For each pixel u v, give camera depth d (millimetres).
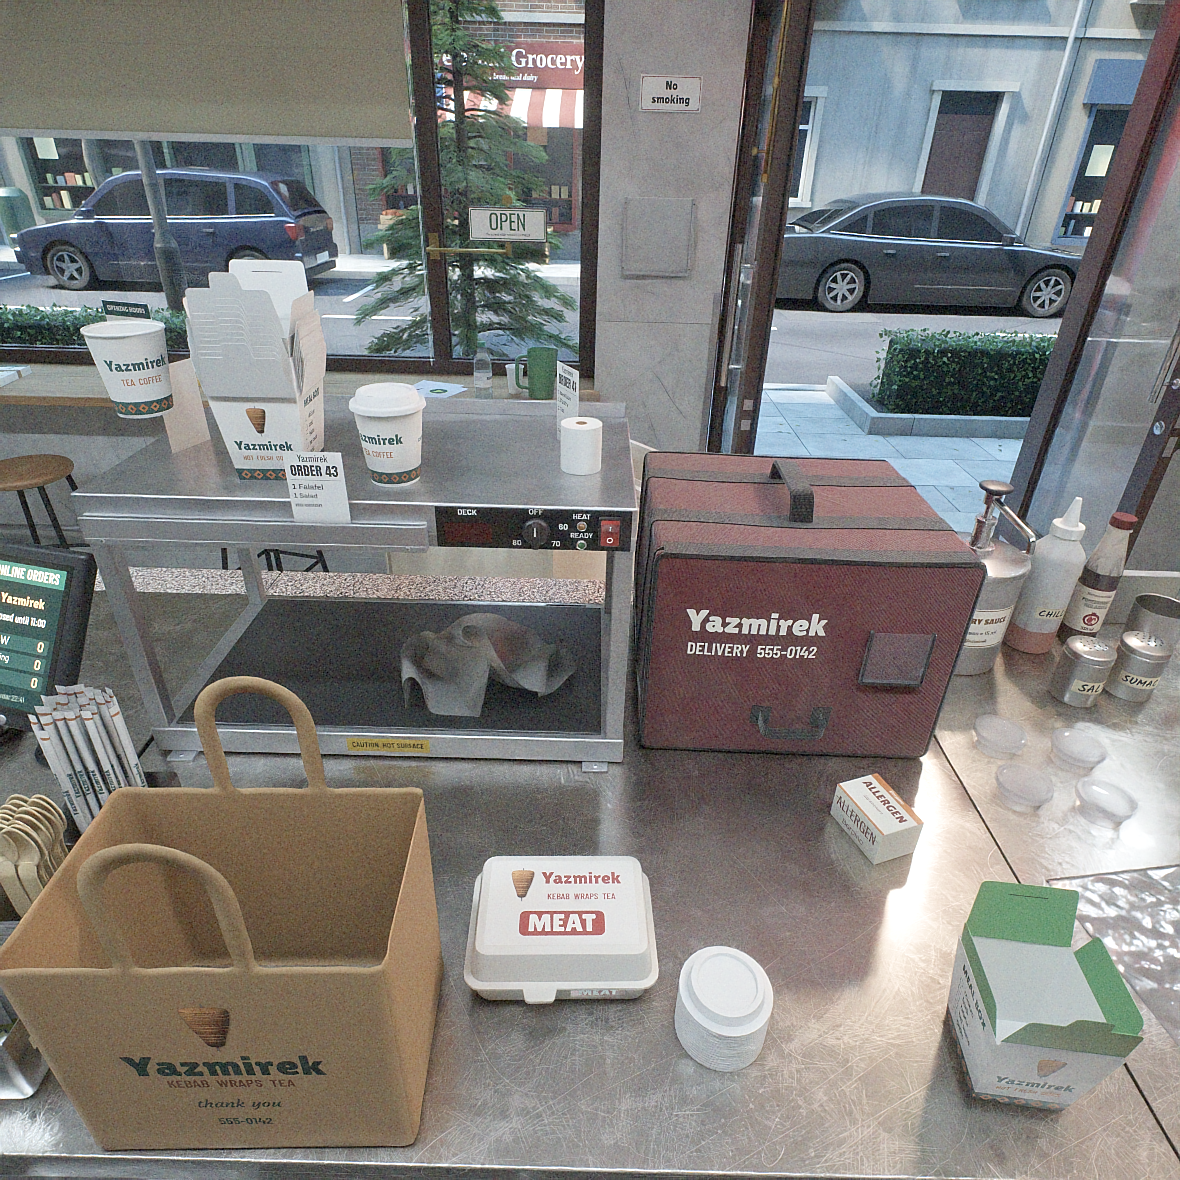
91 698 785
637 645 1061
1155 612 1285
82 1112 574
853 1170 605
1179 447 2800
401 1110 583
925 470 4575
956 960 686
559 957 686
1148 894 844
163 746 998
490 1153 609
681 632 933
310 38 2481
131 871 648
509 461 937
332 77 2533
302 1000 509
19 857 700
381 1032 528
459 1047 681
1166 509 3101
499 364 3029
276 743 993
